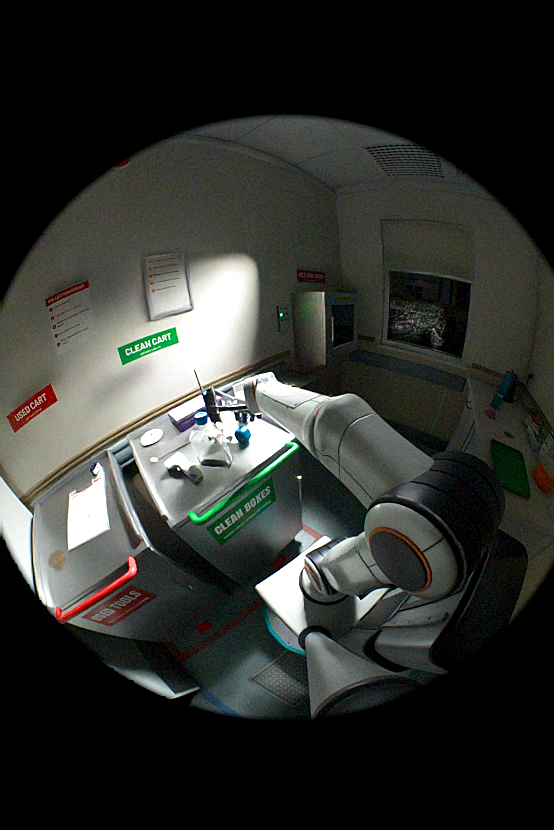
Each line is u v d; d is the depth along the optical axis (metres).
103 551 0.349
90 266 0.419
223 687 0.353
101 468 0.643
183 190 0.495
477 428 0.769
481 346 1.170
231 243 0.872
